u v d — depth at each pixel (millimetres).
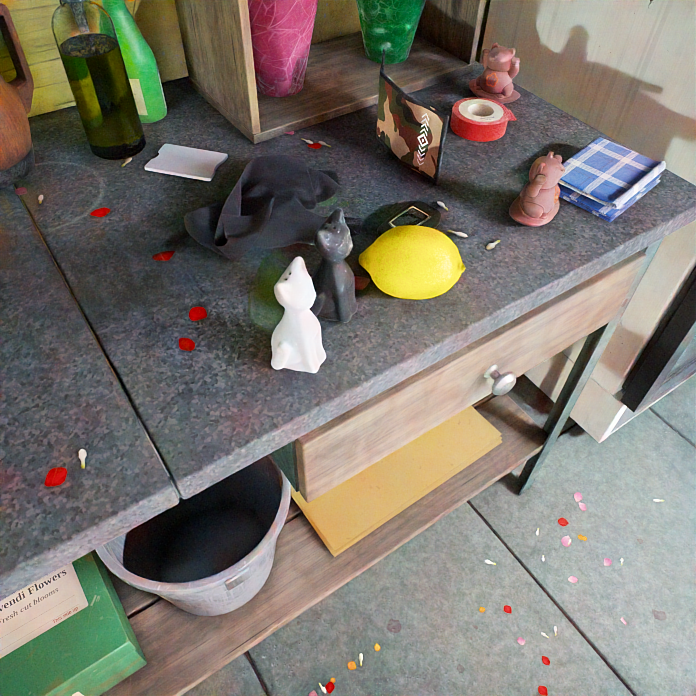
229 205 664
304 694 1080
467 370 683
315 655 1123
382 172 763
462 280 634
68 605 847
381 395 617
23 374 539
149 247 657
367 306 605
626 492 1359
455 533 1286
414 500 1103
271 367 551
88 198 713
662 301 1090
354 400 548
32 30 774
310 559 1030
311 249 661
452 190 741
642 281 1108
